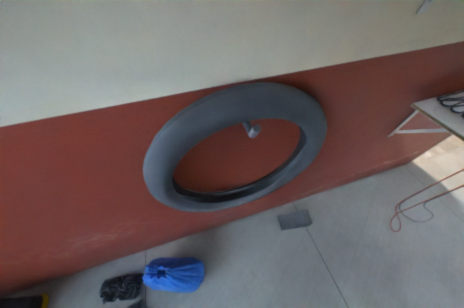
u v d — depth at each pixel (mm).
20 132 305
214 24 267
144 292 1005
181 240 1168
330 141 705
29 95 266
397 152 1134
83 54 247
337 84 455
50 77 256
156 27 248
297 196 1239
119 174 472
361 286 1009
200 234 1189
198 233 1193
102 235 752
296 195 1209
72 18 216
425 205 1292
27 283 948
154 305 970
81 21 220
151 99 331
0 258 639
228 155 563
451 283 1013
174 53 282
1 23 202
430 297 975
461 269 1052
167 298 987
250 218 1251
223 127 335
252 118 340
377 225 1211
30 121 296
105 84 286
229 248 1136
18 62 233
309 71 394
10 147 320
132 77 290
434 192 1353
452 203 1299
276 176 744
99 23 227
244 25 281
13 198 421
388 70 471
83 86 279
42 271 876
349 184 1403
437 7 363
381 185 1395
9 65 232
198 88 344
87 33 231
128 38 248
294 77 395
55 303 979
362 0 306
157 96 330
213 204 660
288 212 1273
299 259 1094
